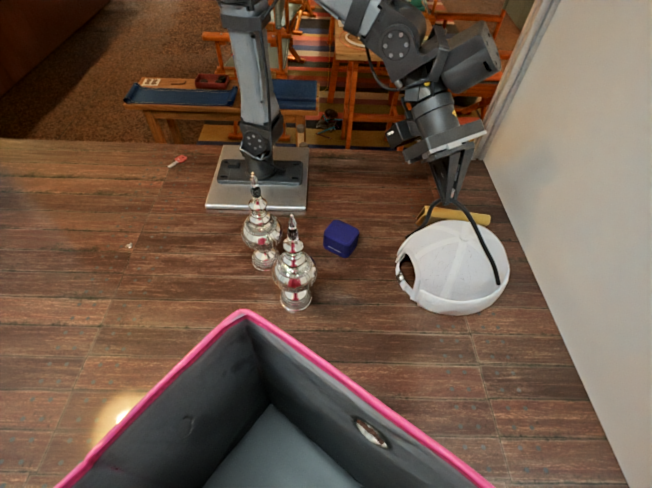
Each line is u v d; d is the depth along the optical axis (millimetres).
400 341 562
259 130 656
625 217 463
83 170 798
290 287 517
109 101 2616
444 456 222
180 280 622
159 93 1846
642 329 435
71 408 486
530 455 467
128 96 1771
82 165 809
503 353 555
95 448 217
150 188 767
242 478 431
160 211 725
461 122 2578
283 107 1781
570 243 562
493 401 509
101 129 2392
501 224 731
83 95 2659
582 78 545
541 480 449
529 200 672
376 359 542
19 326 559
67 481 208
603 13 508
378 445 293
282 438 458
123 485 263
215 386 313
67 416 480
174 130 2154
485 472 453
